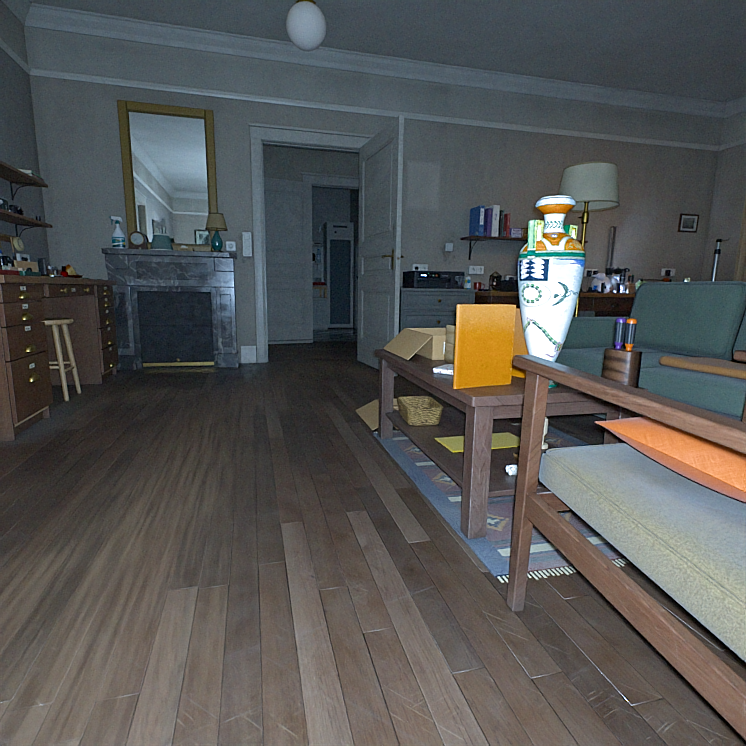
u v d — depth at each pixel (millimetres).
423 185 4918
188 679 922
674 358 2012
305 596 1172
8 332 2234
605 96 5196
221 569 1279
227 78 4308
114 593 1176
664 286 2636
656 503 861
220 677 928
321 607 1133
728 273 5650
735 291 2259
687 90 5198
